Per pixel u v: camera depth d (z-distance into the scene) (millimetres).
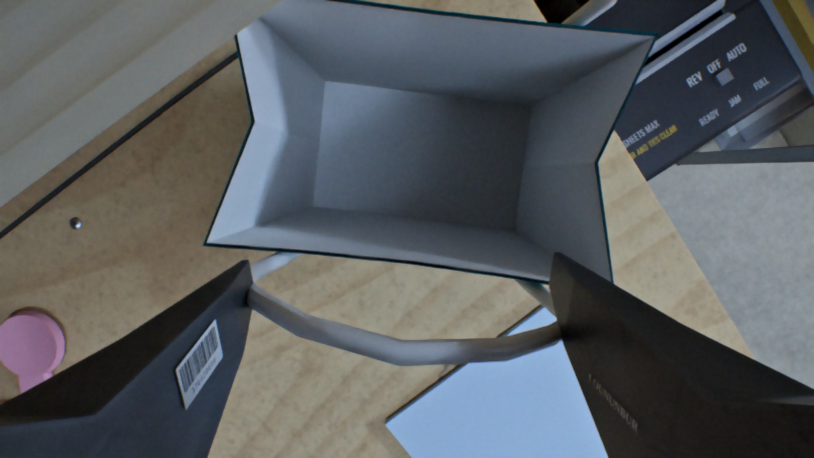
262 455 350
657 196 1217
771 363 1257
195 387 97
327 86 318
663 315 94
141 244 336
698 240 1227
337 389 344
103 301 340
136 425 80
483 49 187
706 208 1218
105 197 333
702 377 76
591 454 339
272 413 347
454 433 339
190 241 335
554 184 214
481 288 334
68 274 339
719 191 1213
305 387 344
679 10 665
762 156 896
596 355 104
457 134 320
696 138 683
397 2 316
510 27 157
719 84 670
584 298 107
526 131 319
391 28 174
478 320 337
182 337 92
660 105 679
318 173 324
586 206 172
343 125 320
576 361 113
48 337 335
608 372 100
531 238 275
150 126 327
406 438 340
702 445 75
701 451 75
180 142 328
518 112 318
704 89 676
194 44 52
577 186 179
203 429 101
